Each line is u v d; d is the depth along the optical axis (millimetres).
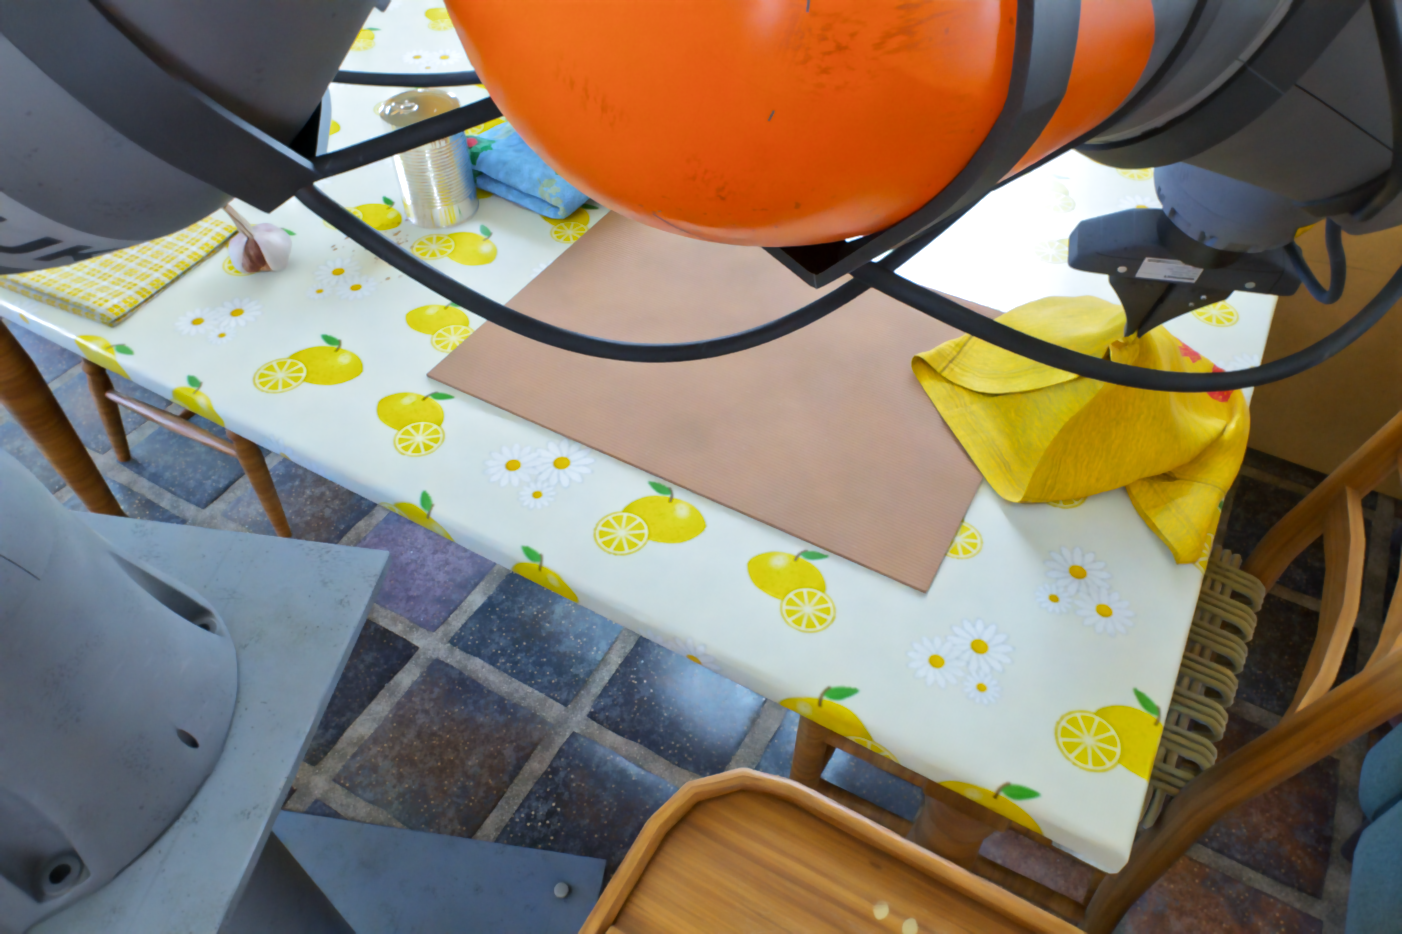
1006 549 719
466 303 297
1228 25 290
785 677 645
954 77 191
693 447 778
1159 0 240
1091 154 375
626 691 1484
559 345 310
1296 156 381
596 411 804
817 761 1149
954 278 938
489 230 980
